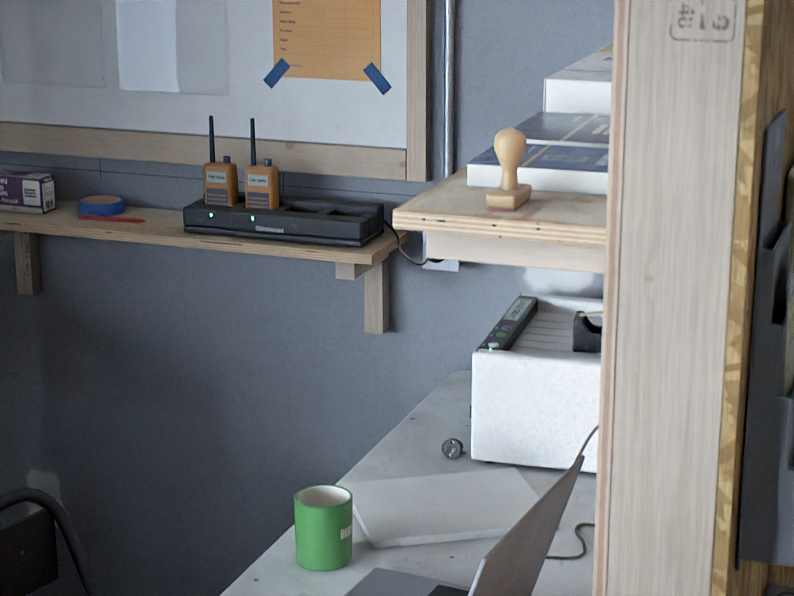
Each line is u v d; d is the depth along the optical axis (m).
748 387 1.256
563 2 2.740
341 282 3.038
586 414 2.443
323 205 2.906
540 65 2.784
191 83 3.020
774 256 1.222
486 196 1.510
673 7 1.153
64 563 3.464
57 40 3.099
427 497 2.364
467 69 2.834
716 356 1.212
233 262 3.111
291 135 2.975
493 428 2.495
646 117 1.181
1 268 3.312
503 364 2.460
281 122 2.975
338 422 3.124
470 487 2.401
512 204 1.502
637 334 1.230
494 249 1.534
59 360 3.323
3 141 3.194
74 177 3.188
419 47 2.827
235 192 2.939
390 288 3.005
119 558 3.407
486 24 2.799
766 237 1.250
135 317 3.227
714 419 1.226
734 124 1.160
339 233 2.817
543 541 1.940
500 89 2.822
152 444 3.296
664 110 1.175
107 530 3.398
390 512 2.311
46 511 2.351
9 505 2.284
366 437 3.111
